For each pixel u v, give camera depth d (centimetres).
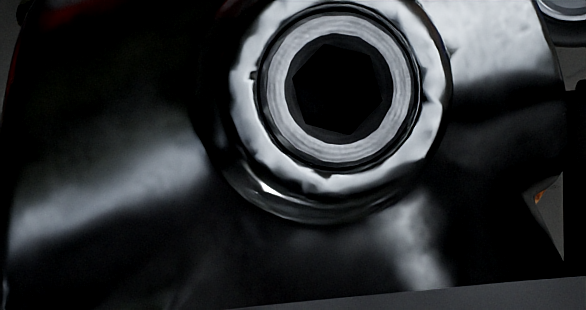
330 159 8.5
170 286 9.4
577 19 32.0
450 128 9.8
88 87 9.3
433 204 9.8
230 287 9.4
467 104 9.8
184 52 9.4
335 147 8.5
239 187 9.3
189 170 9.2
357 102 9.3
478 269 10.0
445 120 8.7
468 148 10.0
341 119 9.3
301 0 8.4
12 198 9.0
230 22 8.6
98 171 9.1
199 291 9.5
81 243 9.1
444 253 9.8
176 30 9.5
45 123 9.2
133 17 9.7
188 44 9.4
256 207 9.4
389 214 9.6
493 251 10.2
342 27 8.4
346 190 8.5
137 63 9.4
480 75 9.7
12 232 8.9
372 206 9.4
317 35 8.4
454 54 9.6
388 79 8.6
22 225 9.0
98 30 9.7
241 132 8.3
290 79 8.5
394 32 8.6
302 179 8.4
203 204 9.3
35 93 9.3
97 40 9.6
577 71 36.9
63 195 9.0
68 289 9.1
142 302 9.4
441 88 8.6
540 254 10.9
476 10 9.6
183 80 9.3
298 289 9.4
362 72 9.2
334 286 9.5
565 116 10.4
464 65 9.7
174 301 9.5
